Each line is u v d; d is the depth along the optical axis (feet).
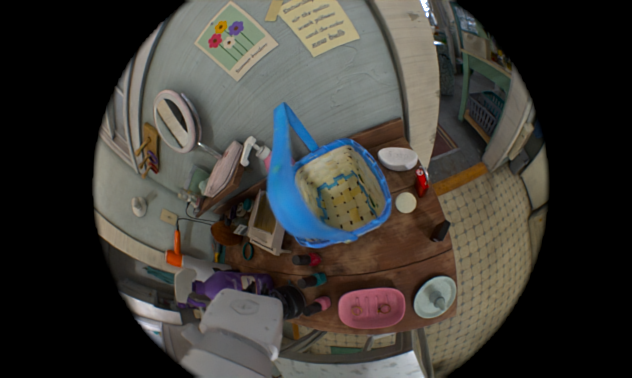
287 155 0.257
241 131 0.857
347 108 0.793
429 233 0.578
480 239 1.347
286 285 0.838
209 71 0.383
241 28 0.228
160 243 0.902
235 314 0.249
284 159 0.254
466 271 1.276
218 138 0.856
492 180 1.482
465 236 1.706
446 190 2.475
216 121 0.717
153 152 0.604
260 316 0.293
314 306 0.554
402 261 0.598
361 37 0.361
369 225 0.454
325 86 0.651
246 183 1.479
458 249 1.706
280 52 0.431
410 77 0.489
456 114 2.802
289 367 0.305
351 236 0.449
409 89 0.564
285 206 0.209
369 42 0.382
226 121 0.746
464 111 2.178
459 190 2.227
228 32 0.216
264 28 0.276
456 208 2.142
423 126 0.808
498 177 1.307
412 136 0.915
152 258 0.598
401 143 0.934
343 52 0.456
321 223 0.224
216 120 0.710
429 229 0.588
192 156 0.936
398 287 0.529
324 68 0.547
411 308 0.407
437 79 0.432
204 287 0.458
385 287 0.570
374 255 0.708
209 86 0.471
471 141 2.238
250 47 0.355
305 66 0.529
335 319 0.585
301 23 0.287
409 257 0.586
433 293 0.371
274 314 0.334
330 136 1.008
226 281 0.612
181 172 1.092
